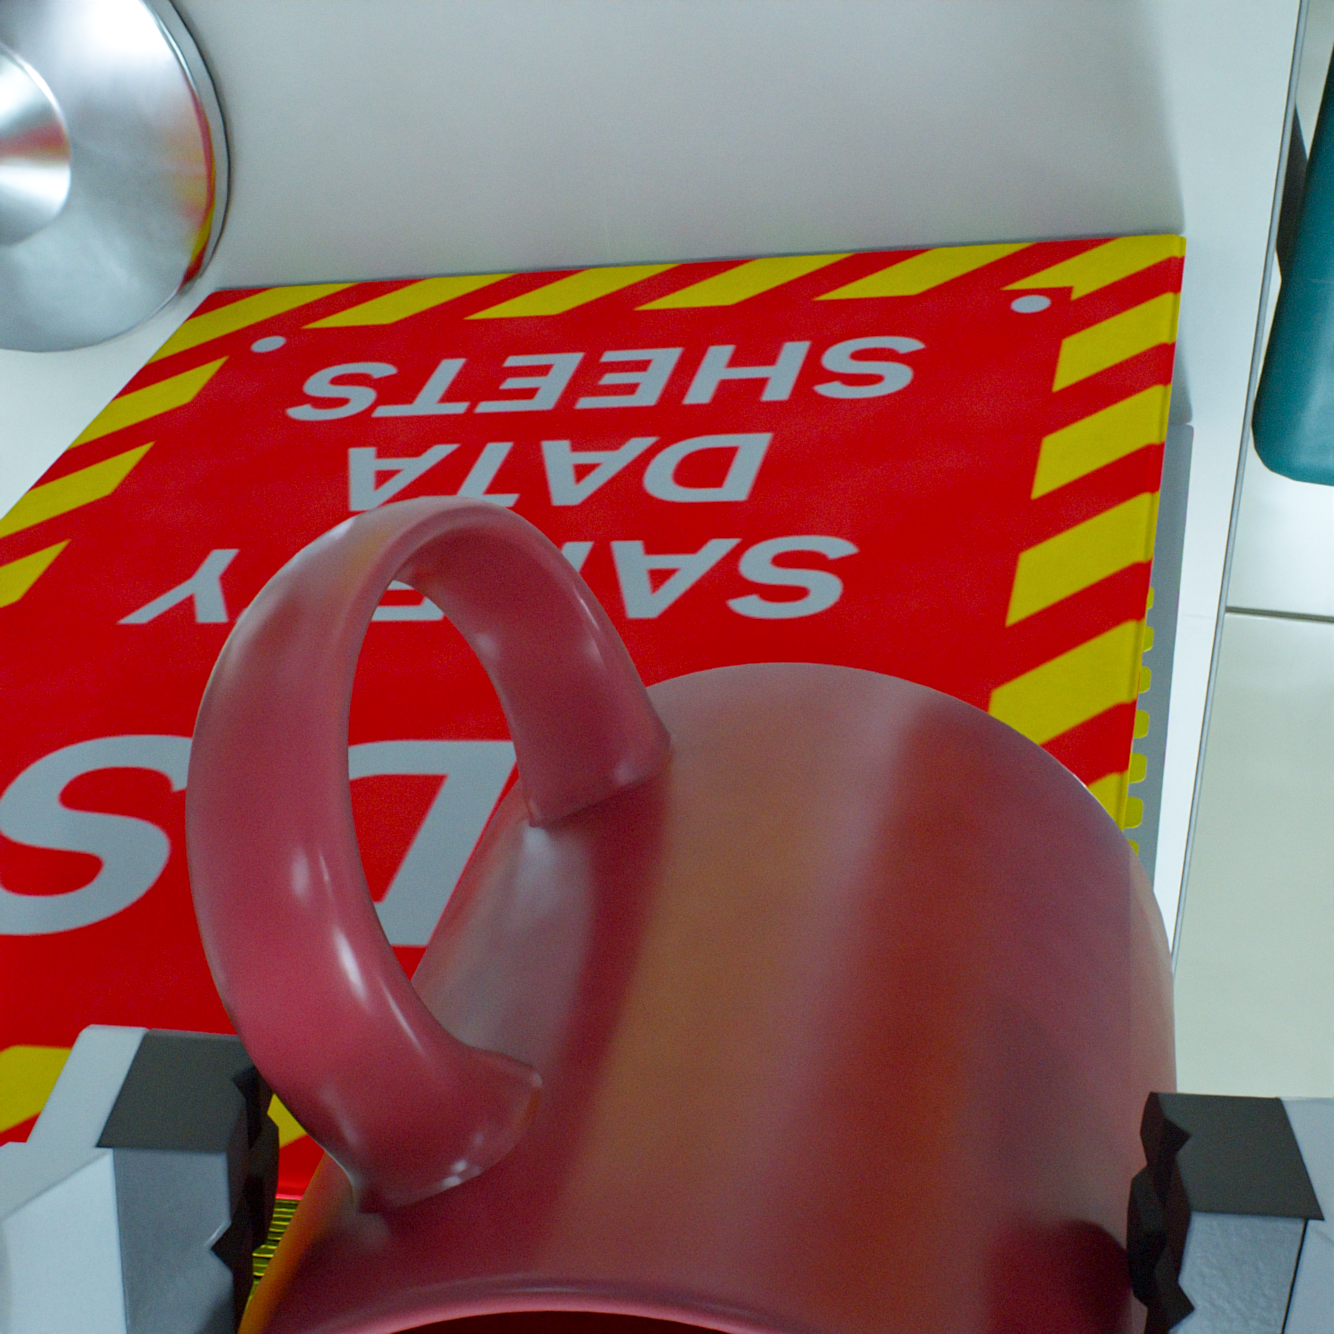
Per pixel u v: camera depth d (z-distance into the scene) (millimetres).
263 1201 172
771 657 394
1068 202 521
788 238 544
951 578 406
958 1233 161
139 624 444
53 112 554
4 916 368
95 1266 158
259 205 575
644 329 522
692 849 200
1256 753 1504
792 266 538
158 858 374
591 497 456
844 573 414
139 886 368
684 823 204
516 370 515
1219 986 1631
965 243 533
